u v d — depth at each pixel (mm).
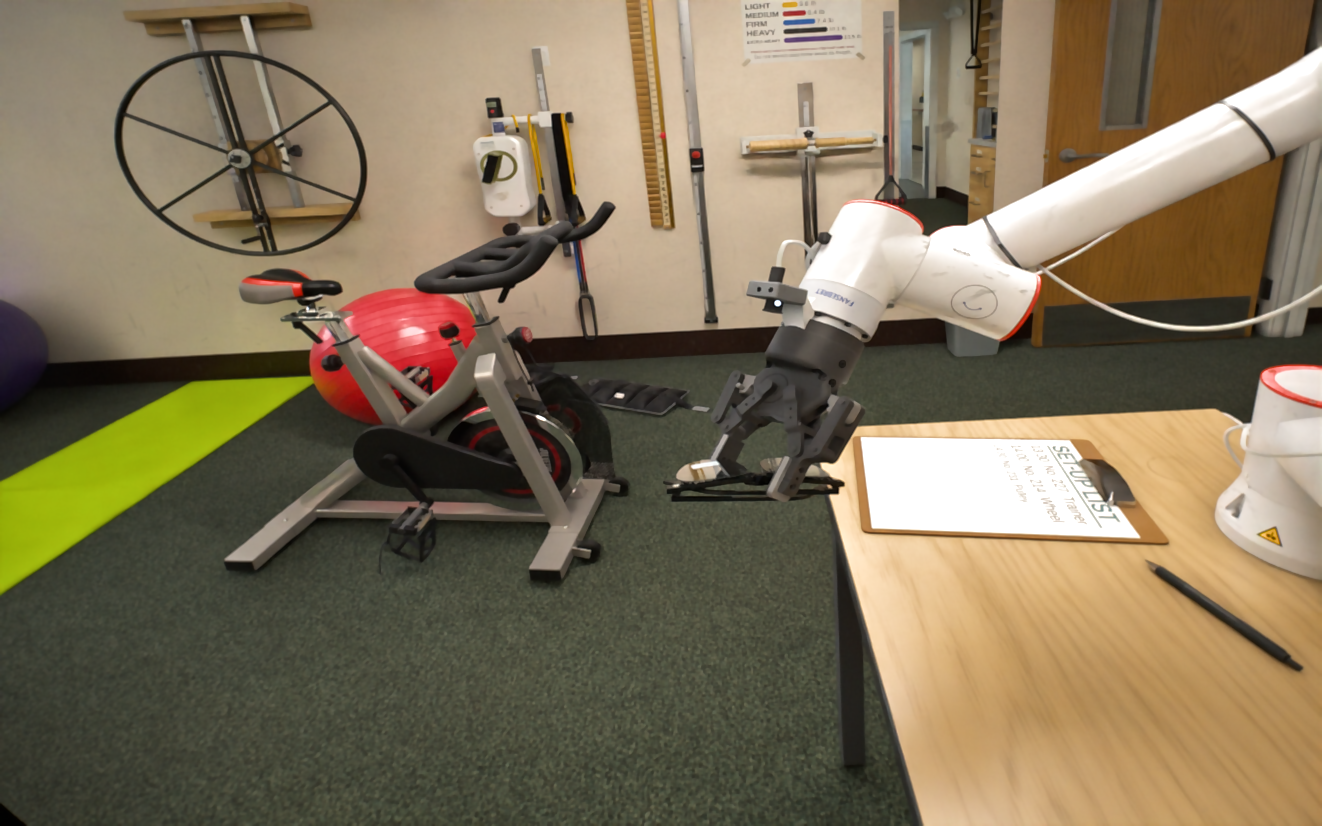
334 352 2257
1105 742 510
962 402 2481
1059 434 956
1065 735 516
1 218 2881
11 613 1650
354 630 1533
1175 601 641
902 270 588
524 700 1326
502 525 1893
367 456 1764
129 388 3073
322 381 2286
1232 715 526
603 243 2923
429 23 2635
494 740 1246
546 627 1509
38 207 2866
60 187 2839
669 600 1571
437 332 2347
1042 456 895
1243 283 2840
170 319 3032
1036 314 2896
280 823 1119
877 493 834
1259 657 576
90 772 1220
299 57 2674
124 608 1648
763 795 1122
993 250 656
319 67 2686
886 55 2672
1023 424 990
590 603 1575
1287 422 656
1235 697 541
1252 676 558
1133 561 697
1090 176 637
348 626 1546
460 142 2783
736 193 2854
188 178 2828
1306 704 531
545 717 1286
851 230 604
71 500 2144
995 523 763
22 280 2971
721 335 3056
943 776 491
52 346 3074
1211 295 2857
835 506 819
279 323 3040
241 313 3024
